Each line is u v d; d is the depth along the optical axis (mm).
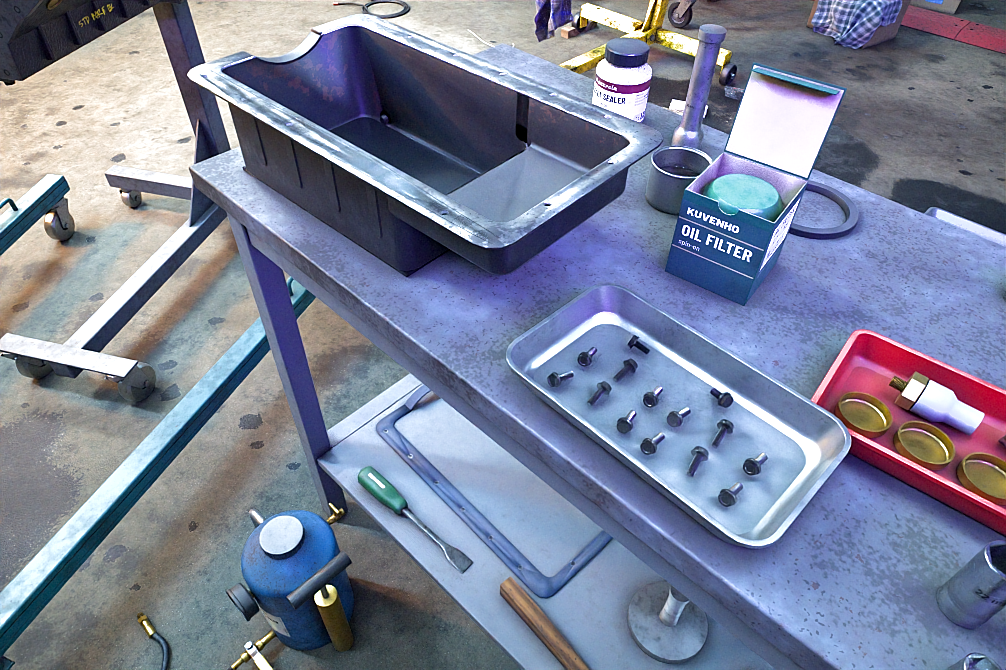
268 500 1386
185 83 1724
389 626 1210
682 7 3185
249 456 1462
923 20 3332
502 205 642
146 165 2288
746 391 551
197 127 1796
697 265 658
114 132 2442
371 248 687
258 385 1605
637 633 979
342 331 1741
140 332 1723
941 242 732
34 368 1568
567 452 526
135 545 1310
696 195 614
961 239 737
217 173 800
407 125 855
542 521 1123
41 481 1407
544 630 971
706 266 652
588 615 1013
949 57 3087
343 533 1337
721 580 456
